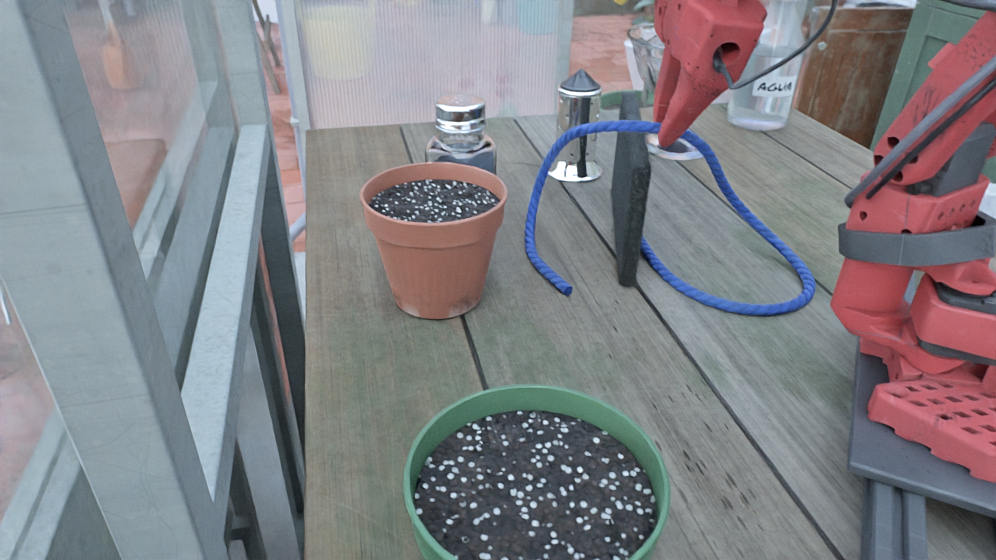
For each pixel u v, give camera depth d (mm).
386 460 343
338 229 546
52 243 205
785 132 744
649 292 475
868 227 324
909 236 306
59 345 222
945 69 270
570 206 586
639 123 452
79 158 198
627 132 487
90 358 227
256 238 563
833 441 358
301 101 1821
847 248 334
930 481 301
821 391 391
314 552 298
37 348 221
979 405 319
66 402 234
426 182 464
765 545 305
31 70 181
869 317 349
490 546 225
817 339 432
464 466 254
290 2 1693
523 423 271
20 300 212
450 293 429
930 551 304
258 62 715
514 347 421
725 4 380
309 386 389
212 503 309
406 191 452
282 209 803
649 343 426
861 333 354
